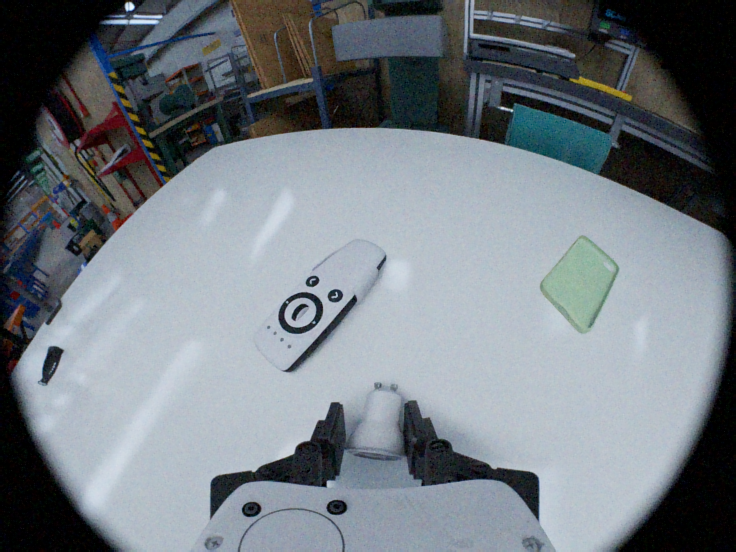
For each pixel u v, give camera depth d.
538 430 0.116
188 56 2.536
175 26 1.973
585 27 0.378
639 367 0.116
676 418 0.076
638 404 0.098
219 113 1.352
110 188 1.595
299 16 0.472
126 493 0.089
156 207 0.426
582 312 0.163
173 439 0.129
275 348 0.160
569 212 0.253
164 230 0.337
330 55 0.660
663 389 0.095
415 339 0.175
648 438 0.079
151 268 0.272
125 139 0.874
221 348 0.183
